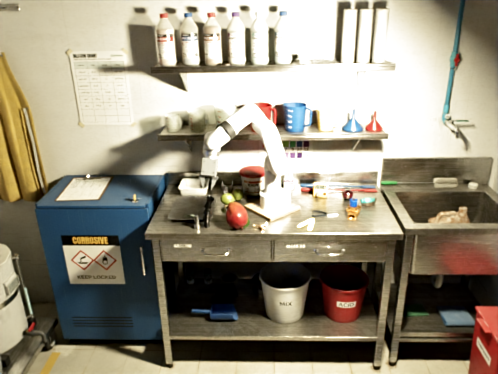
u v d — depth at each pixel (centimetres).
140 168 273.1
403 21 236.5
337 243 221.6
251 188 254.3
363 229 221.0
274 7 235.9
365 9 219.7
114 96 256.1
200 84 252.5
